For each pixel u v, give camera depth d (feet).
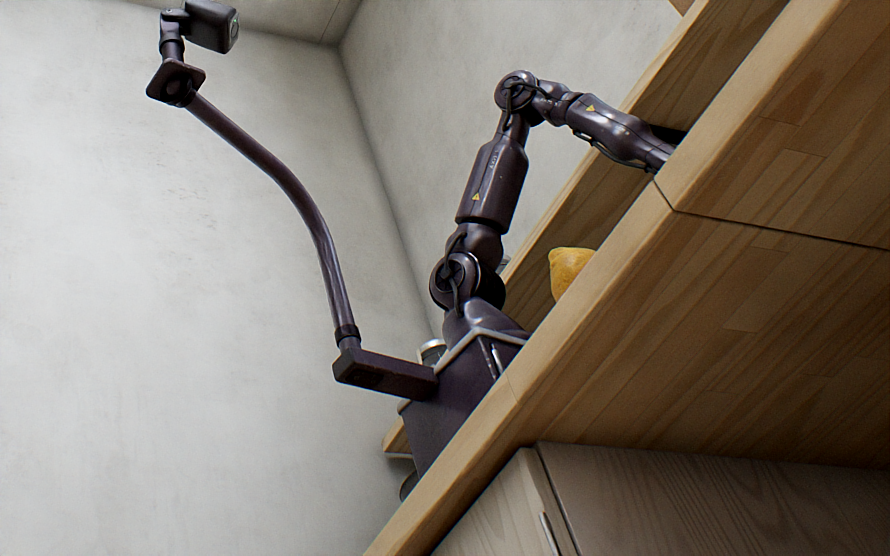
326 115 8.955
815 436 3.271
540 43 6.717
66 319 6.143
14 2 8.649
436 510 3.181
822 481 3.326
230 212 7.462
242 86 8.853
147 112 8.074
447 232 7.303
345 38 9.849
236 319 6.633
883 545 3.186
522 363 2.909
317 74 9.459
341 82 9.496
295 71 9.363
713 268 2.648
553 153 6.324
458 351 3.825
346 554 5.535
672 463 3.146
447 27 7.966
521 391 2.885
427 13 8.338
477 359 3.737
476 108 7.297
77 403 5.698
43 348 5.915
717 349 2.880
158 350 6.201
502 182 4.536
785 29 2.278
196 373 6.163
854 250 2.696
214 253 7.056
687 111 4.747
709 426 3.130
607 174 4.923
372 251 7.679
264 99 8.812
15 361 5.776
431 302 7.302
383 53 8.965
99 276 6.512
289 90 9.068
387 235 7.899
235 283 6.894
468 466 3.056
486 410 3.022
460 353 3.829
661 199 2.529
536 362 2.850
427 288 7.396
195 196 7.467
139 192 7.286
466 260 4.349
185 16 4.332
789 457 3.329
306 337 6.725
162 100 4.004
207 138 8.079
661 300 2.697
